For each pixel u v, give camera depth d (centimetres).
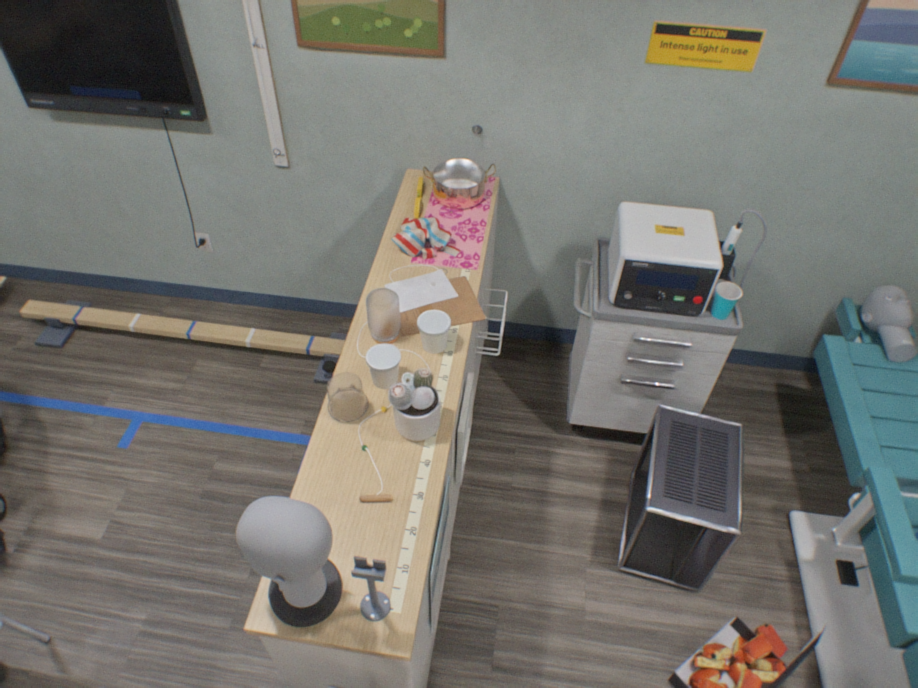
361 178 283.7
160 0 232.9
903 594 190.1
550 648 235.8
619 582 252.2
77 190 313.4
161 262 339.9
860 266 275.6
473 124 257.5
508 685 227.4
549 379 319.7
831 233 266.6
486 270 270.2
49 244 343.3
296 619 148.8
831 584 246.5
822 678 225.4
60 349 330.7
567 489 279.3
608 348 249.2
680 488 225.4
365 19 233.4
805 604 246.4
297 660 160.3
